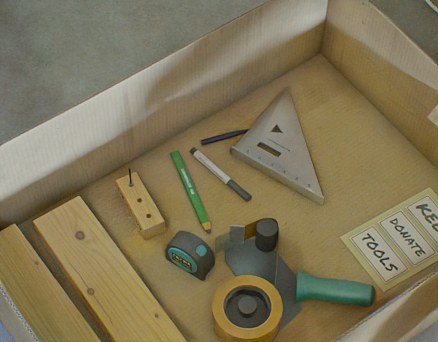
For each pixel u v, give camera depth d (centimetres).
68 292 163.5
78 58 191.0
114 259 162.6
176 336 155.4
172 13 197.6
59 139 160.2
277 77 188.6
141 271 165.8
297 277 160.0
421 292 143.7
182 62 166.0
